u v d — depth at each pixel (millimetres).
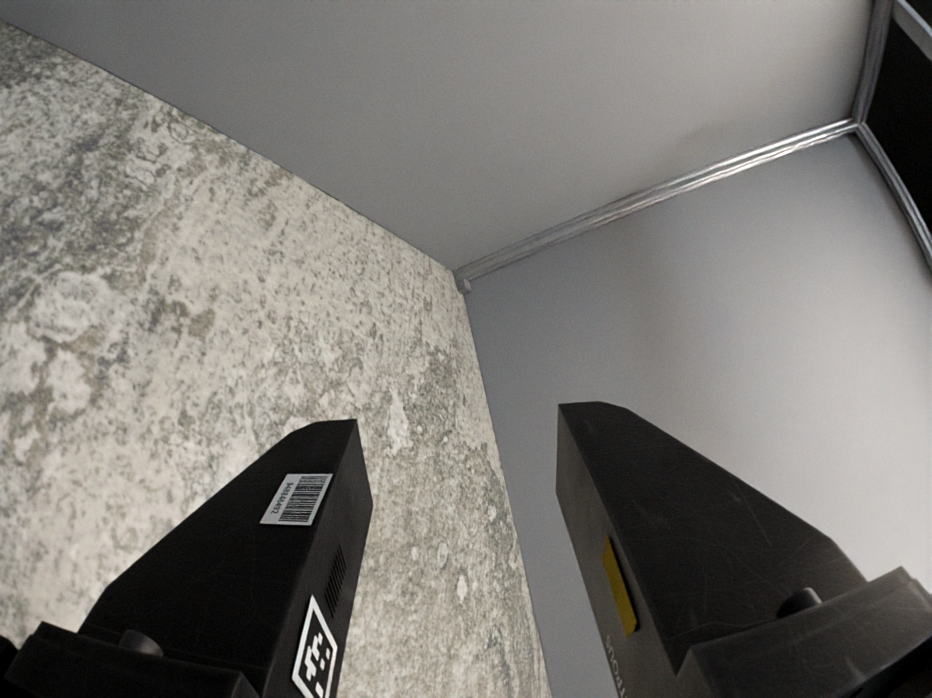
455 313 752
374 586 395
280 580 59
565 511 103
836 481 475
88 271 246
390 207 594
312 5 296
